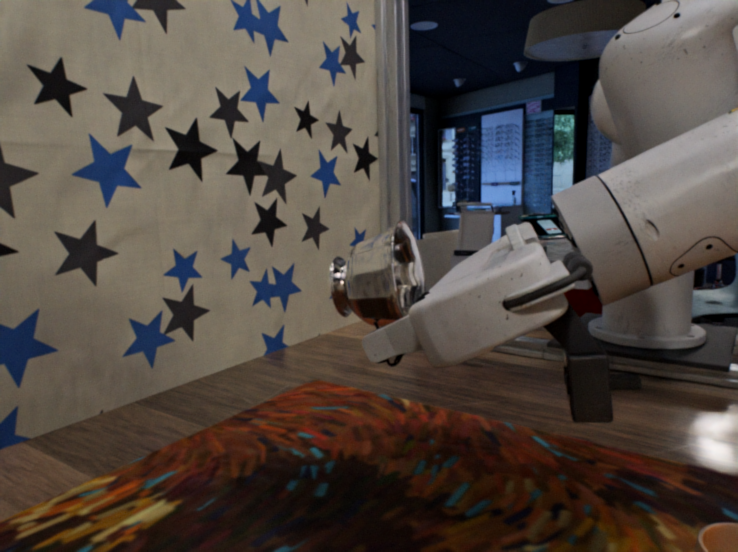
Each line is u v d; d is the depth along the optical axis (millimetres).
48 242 498
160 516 368
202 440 479
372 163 901
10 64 465
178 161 602
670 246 298
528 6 4559
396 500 377
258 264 709
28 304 488
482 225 2396
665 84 329
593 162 6576
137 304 573
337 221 836
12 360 481
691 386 571
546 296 254
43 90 487
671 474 400
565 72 6754
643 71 331
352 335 813
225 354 674
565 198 325
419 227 9133
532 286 257
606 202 308
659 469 408
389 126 903
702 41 316
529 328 265
